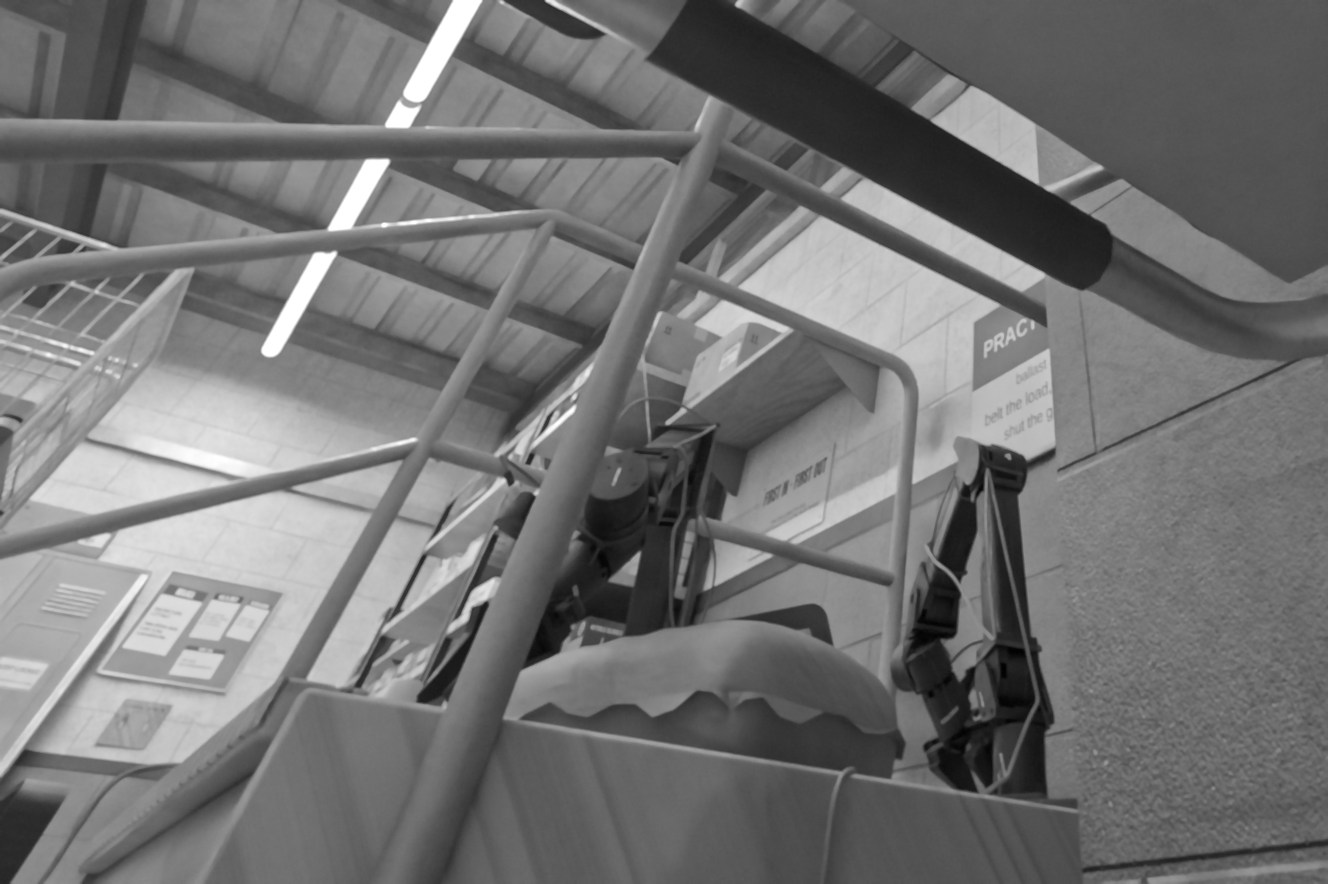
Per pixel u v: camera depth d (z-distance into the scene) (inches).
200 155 20.68
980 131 100.80
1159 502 21.92
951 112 110.75
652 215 190.35
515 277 58.91
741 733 24.84
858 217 34.70
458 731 17.07
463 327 222.51
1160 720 18.75
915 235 99.25
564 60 160.57
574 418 22.62
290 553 193.31
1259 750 16.84
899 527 66.93
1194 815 17.13
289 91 165.79
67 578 159.02
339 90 165.47
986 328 76.07
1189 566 20.25
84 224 184.84
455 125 171.66
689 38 11.57
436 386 234.84
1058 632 52.77
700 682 25.82
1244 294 23.47
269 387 209.48
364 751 16.52
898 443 78.27
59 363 90.10
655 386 105.97
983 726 42.35
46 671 150.82
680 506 42.51
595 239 64.97
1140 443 23.48
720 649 26.59
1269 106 14.03
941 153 13.52
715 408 95.66
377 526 45.46
